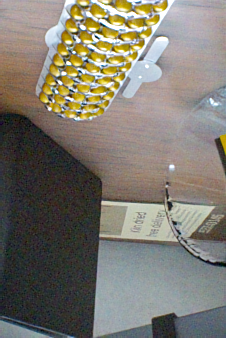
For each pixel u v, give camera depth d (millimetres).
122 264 565
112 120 327
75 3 231
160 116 320
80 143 357
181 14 239
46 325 320
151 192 427
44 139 344
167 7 222
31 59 275
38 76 289
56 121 332
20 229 309
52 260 334
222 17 239
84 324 359
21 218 311
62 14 242
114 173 397
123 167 387
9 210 304
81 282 363
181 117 320
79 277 361
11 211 304
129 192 429
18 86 298
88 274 373
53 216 342
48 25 250
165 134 339
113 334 124
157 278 563
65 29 245
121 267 564
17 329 531
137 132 339
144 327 123
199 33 250
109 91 281
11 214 304
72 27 238
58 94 284
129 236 529
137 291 556
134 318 546
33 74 287
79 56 252
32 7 240
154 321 123
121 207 455
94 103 288
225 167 173
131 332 123
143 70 275
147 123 328
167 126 330
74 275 356
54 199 345
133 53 251
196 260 575
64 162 363
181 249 578
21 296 302
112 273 561
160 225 493
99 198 402
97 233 392
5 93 306
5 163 313
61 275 342
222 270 573
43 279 323
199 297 560
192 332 118
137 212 464
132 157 372
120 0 215
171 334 118
